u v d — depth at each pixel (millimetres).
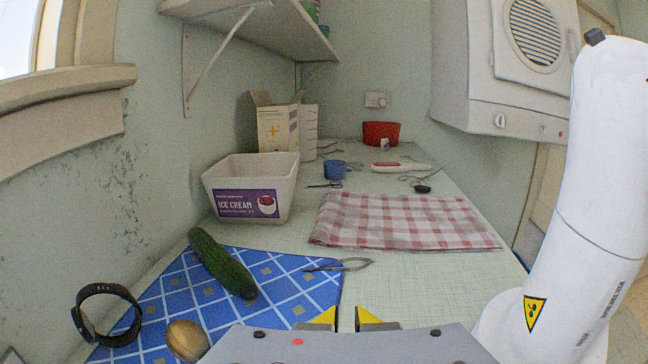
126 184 260
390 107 1171
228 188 401
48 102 113
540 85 567
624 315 603
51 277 121
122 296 162
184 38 334
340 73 1145
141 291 247
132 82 219
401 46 1060
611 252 57
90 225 194
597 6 630
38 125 104
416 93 1130
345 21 1050
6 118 59
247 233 412
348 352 90
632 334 419
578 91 75
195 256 332
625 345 404
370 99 1134
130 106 253
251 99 656
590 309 64
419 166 741
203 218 460
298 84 1140
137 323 182
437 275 306
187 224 406
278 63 840
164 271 289
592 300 64
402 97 1146
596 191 67
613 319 650
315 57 944
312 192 589
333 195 535
